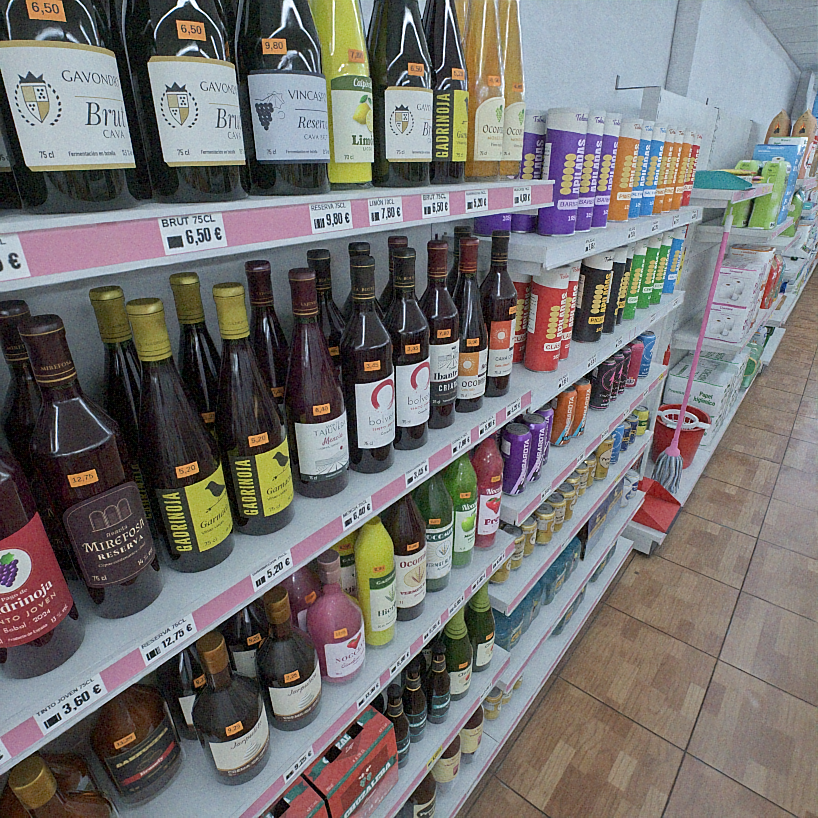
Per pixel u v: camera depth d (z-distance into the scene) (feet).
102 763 2.108
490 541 3.775
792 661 6.293
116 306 1.720
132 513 1.597
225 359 1.807
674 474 8.615
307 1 1.543
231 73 1.420
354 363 2.217
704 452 9.989
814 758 5.225
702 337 7.694
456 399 3.005
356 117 1.827
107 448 1.475
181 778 2.376
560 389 3.792
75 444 1.413
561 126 3.105
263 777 2.386
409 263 2.312
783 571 7.703
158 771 2.251
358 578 2.849
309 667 2.476
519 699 5.437
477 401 3.032
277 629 2.386
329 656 2.693
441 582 3.407
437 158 2.272
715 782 5.054
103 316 1.713
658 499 8.603
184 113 1.356
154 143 1.397
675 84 7.283
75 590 1.792
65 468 1.415
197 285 1.920
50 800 1.717
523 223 3.512
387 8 1.869
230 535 1.942
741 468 10.306
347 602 2.706
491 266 2.975
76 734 2.377
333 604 2.931
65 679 1.478
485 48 2.294
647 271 5.185
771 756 5.264
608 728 5.592
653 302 5.507
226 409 1.843
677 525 8.722
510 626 4.760
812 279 26.714
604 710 5.782
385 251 3.091
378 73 1.931
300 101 1.587
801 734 5.461
